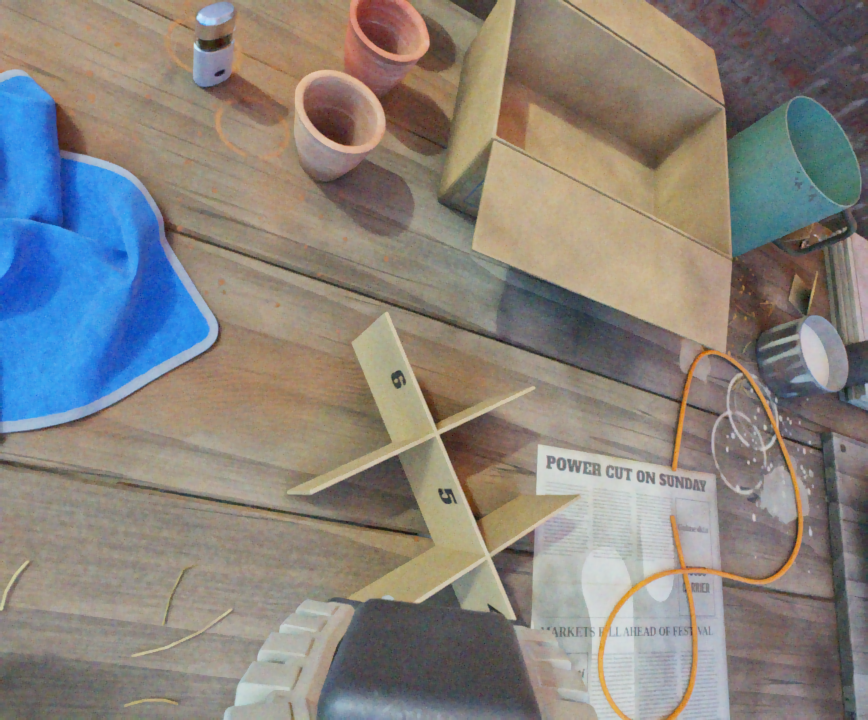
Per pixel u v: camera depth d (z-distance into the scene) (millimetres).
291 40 497
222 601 363
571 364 558
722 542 588
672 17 1531
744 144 624
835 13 1443
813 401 732
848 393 749
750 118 1815
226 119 449
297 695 104
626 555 524
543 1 519
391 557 422
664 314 484
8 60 384
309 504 404
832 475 693
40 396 338
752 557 603
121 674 329
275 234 444
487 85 480
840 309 793
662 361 614
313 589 390
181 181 420
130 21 433
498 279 537
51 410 339
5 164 360
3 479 326
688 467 592
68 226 374
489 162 425
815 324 693
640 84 591
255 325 419
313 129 398
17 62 387
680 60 592
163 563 353
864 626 639
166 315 389
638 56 558
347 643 59
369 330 408
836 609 646
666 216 642
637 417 576
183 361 386
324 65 507
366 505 423
